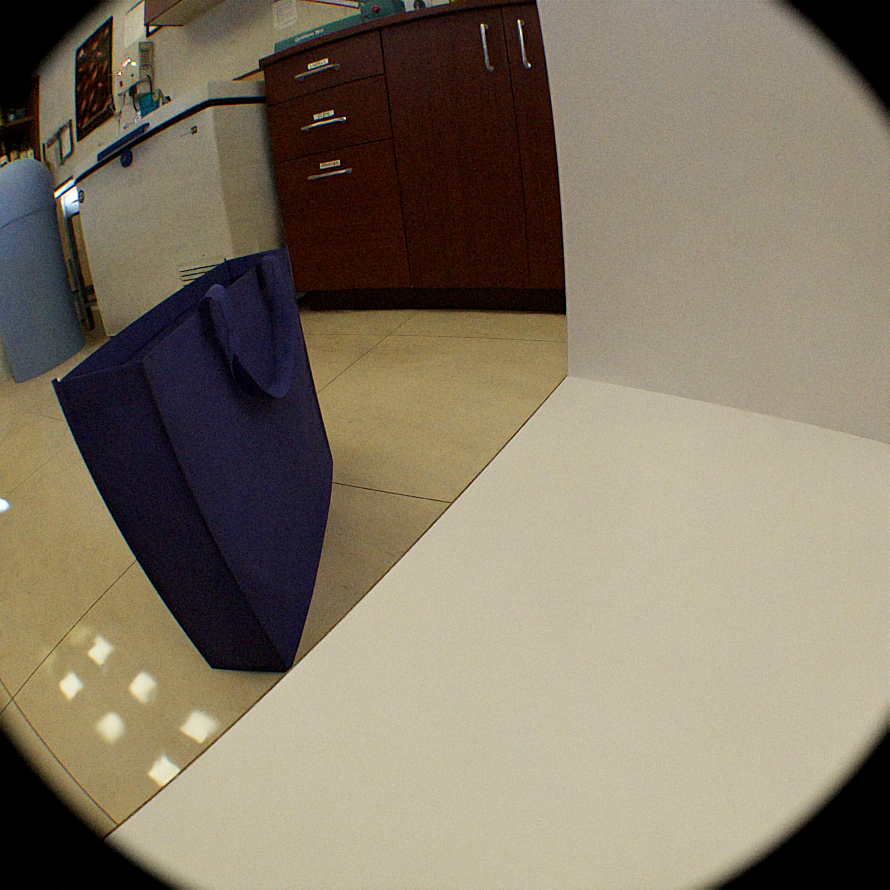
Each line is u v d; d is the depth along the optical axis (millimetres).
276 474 534
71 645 462
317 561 605
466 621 232
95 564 609
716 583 225
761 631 190
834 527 234
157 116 1147
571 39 294
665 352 390
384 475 763
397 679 205
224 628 410
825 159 232
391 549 619
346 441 862
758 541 243
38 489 813
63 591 551
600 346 422
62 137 2136
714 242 322
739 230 305
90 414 302
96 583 572
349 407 974
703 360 372
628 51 277
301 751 171
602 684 189
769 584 214
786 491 273
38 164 1365
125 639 485
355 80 1123
